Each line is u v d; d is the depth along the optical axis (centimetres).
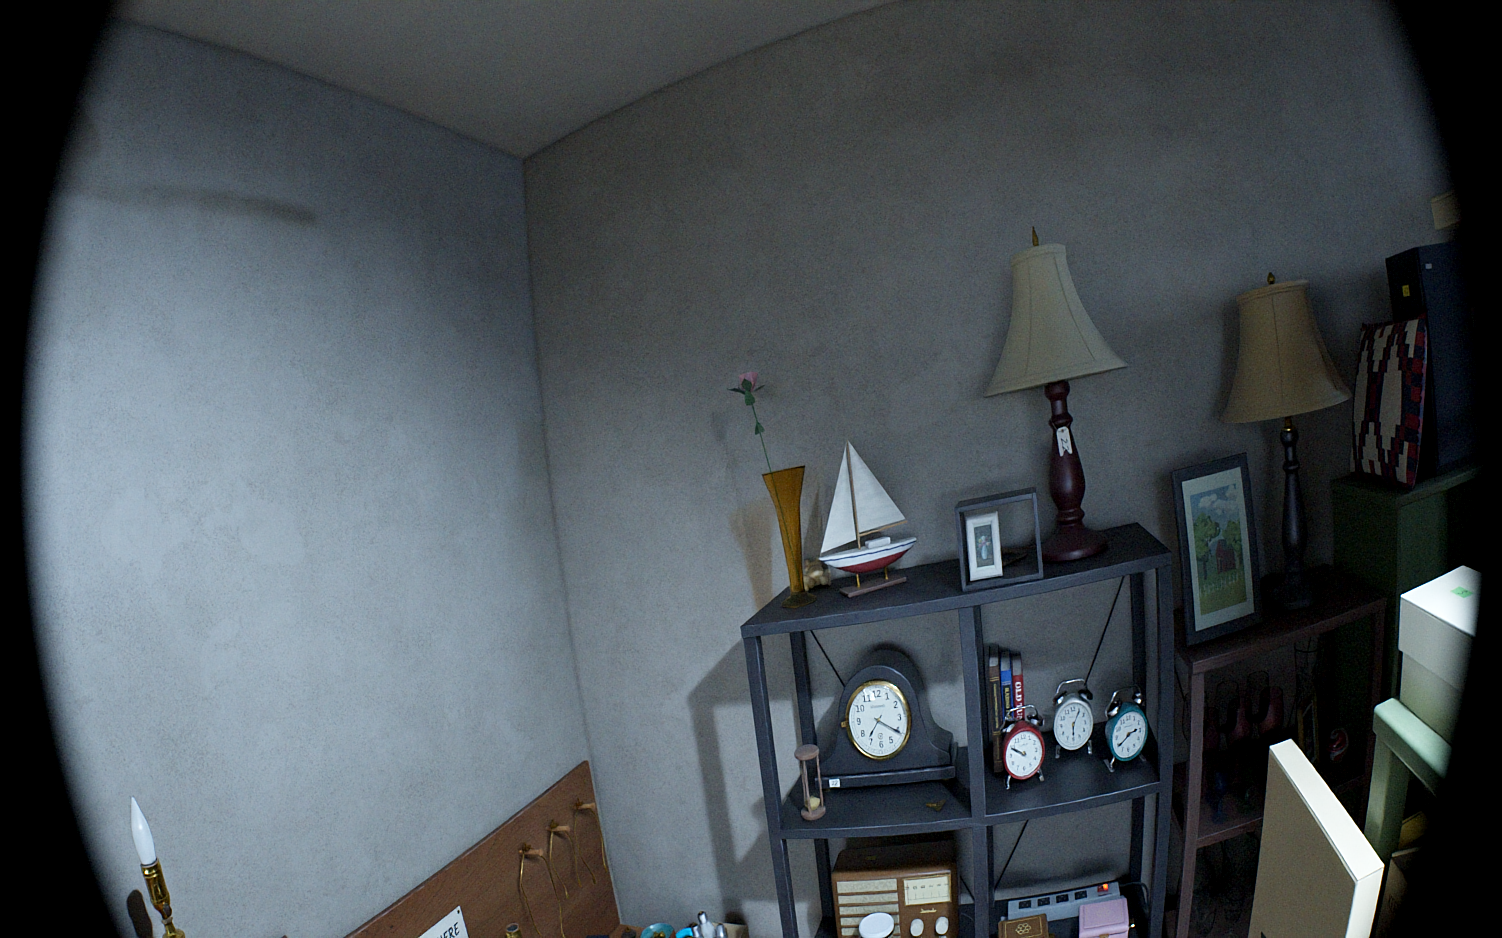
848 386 164.5
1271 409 101.2
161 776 71.6
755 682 139.6
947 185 153.3
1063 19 139.6
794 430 169.8
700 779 183.8
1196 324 132.5
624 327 186.0
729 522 177.1
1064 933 130.9
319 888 100.0
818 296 166.1
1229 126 125.2
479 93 154.5
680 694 184.7
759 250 171.1
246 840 86.4
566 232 192.1
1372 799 40.9
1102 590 143.8
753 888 179.6
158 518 79.7
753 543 175.0
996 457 152.3
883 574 158.6
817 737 170.9
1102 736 136.1
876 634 164.4
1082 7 137.5
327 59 115.6
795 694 172.6
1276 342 102.8
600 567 192.2
